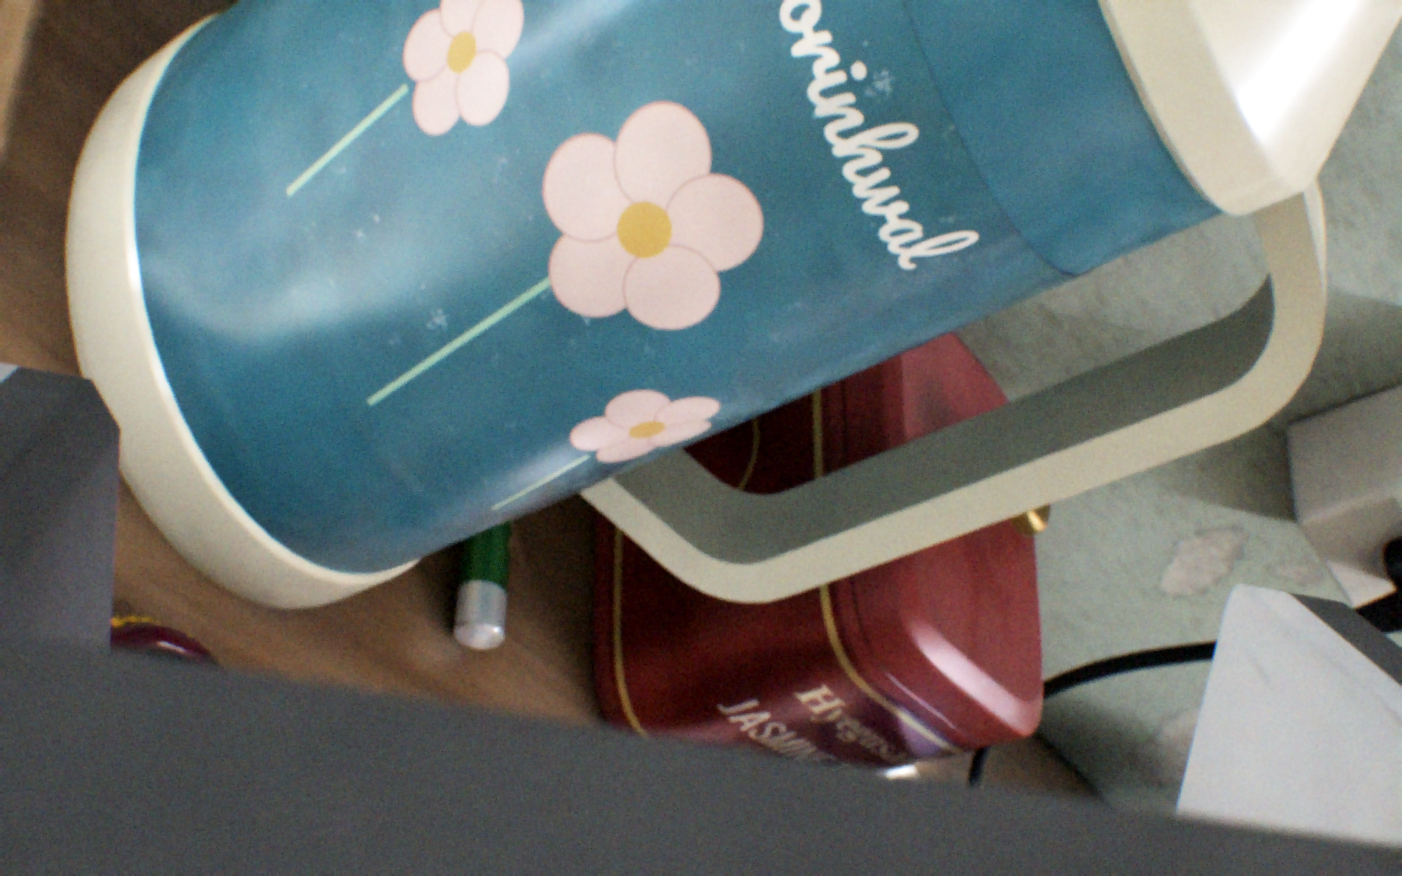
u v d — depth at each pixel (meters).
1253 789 0.101
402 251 0.340
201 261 0.369
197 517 0.395
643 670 0.518
